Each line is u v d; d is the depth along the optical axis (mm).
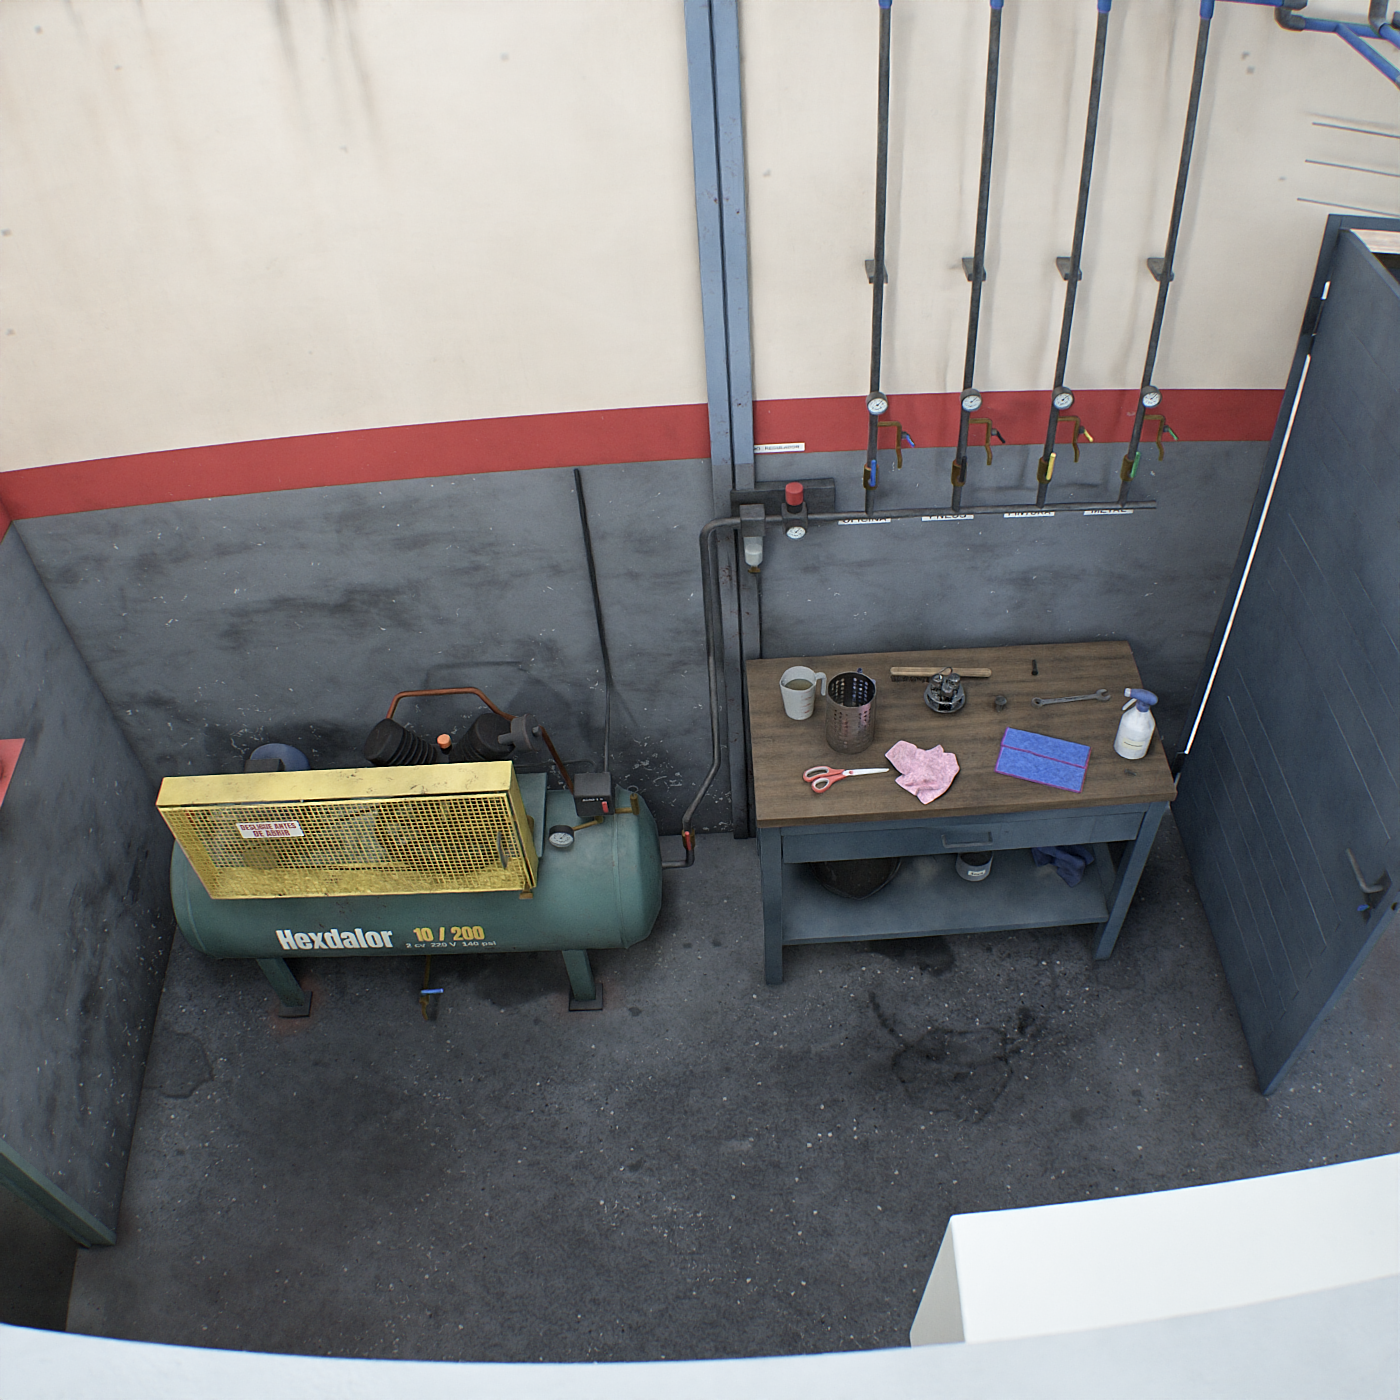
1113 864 4029
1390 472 2545
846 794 3213
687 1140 3488
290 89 2309
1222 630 3557
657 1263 3250
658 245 2634
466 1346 3102
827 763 3281
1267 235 2617
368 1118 3554
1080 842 3328
